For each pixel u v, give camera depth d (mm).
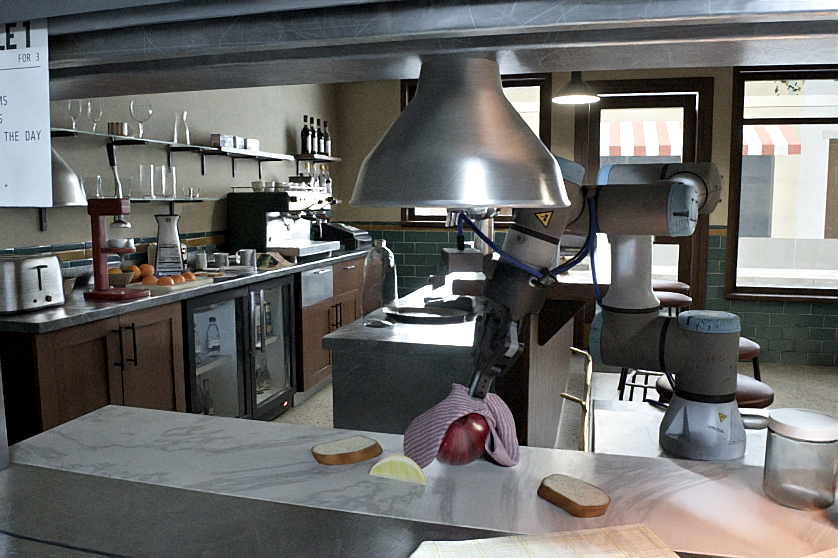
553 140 5481
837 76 4945
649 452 988
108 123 3011
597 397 4355
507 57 417
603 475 775
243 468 796
